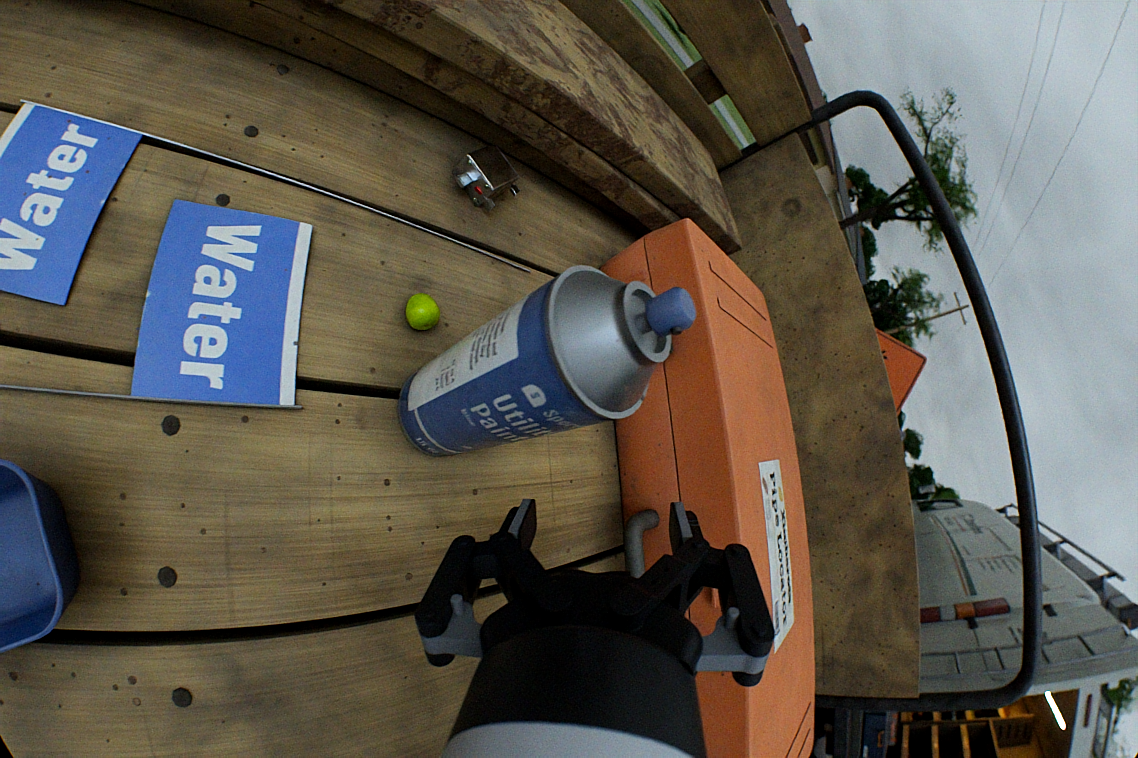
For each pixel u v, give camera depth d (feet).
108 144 0.388
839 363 1.949
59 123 0.294
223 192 0.596
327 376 0.716
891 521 1.601
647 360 0.461
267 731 0.411
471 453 0.932
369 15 0.664
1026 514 1.063
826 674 1.642
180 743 0.292
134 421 0.412
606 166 1.362
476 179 1.093
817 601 1.803
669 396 1.202
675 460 1.151
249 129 0.648
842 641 1.635
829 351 2.000
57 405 0.304
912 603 1.412
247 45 0.649
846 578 1.715
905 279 49.558
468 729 0.222
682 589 0.467
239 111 0.634
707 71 1.865
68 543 0.258
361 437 0.740
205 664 0.386
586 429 1.266
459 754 0.199
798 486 1.571
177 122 0.516
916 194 23.209
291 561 0.565
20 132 0.225
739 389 1.210
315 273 0.737
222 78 0.599
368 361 0.792
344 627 0.599
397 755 0.556
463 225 1.100
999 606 4.804
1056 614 3.537
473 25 0.791
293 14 0.631
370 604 0.647
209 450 0.508
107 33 0.350
